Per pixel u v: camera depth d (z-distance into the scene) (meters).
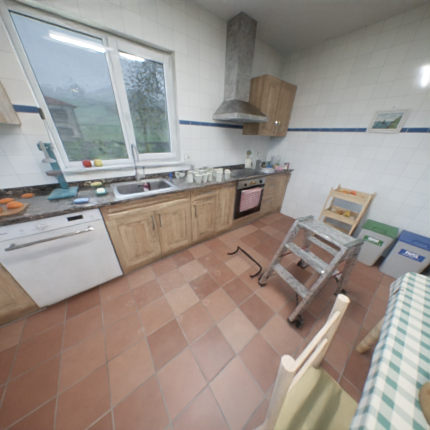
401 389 0.456
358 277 1.766
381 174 1.923
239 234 2.448
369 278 1.759
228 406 0.892
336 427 0.568
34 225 1.019
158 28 1.426
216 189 1.889
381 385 0.462
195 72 1.751
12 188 1.270
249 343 1.166
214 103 2.027
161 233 1.665
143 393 0.924
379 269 1.864
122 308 1.362
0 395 0.897
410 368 0.499
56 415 0.842
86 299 1.422
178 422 0.836
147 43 1.453
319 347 0.598
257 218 2.881
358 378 1.016
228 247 2.155
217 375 1.005
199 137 2.091
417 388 0.459
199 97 1.885
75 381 0.958
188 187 1.611
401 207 1.863
